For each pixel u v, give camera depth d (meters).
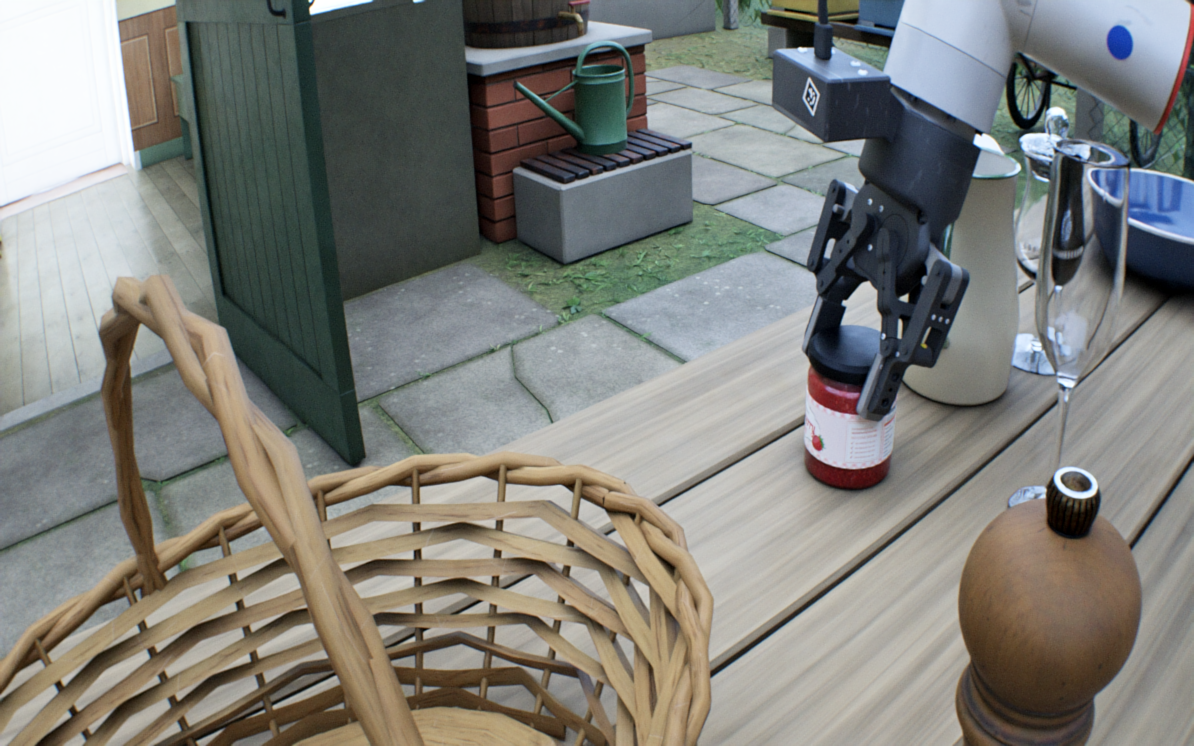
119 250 3.786
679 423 0.710
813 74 0.501
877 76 0.498
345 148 2.916
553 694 0.483
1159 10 0.447
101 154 5.221
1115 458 0.618
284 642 0.522
